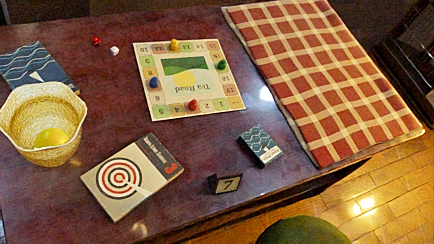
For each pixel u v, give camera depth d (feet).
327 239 2.953
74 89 2.577
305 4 3.929
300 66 3.372
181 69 2.988
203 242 4.117
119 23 3.099
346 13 7.415
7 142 2.289
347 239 3.046
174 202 2.378
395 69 6.630
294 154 2.847
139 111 2.680
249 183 2.603
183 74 2.965
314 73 3.372
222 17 3.496
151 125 2.644
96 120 2.546
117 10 4.553
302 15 3.814
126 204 2.239
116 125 2.567
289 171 2.749
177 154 2.574
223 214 3.774
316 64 3.449
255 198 2.561
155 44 3.060
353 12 7.509
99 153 2.420
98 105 2.614
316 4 3.984
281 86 3.157
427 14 5.808
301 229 2.942
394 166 5.510
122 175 2.332
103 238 2.140
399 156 5.651
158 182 2.373
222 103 2.911
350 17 7.376
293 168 2.773
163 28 3.205
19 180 2.184
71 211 2.172
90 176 2.272
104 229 2.169
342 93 3.329
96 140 2.465
